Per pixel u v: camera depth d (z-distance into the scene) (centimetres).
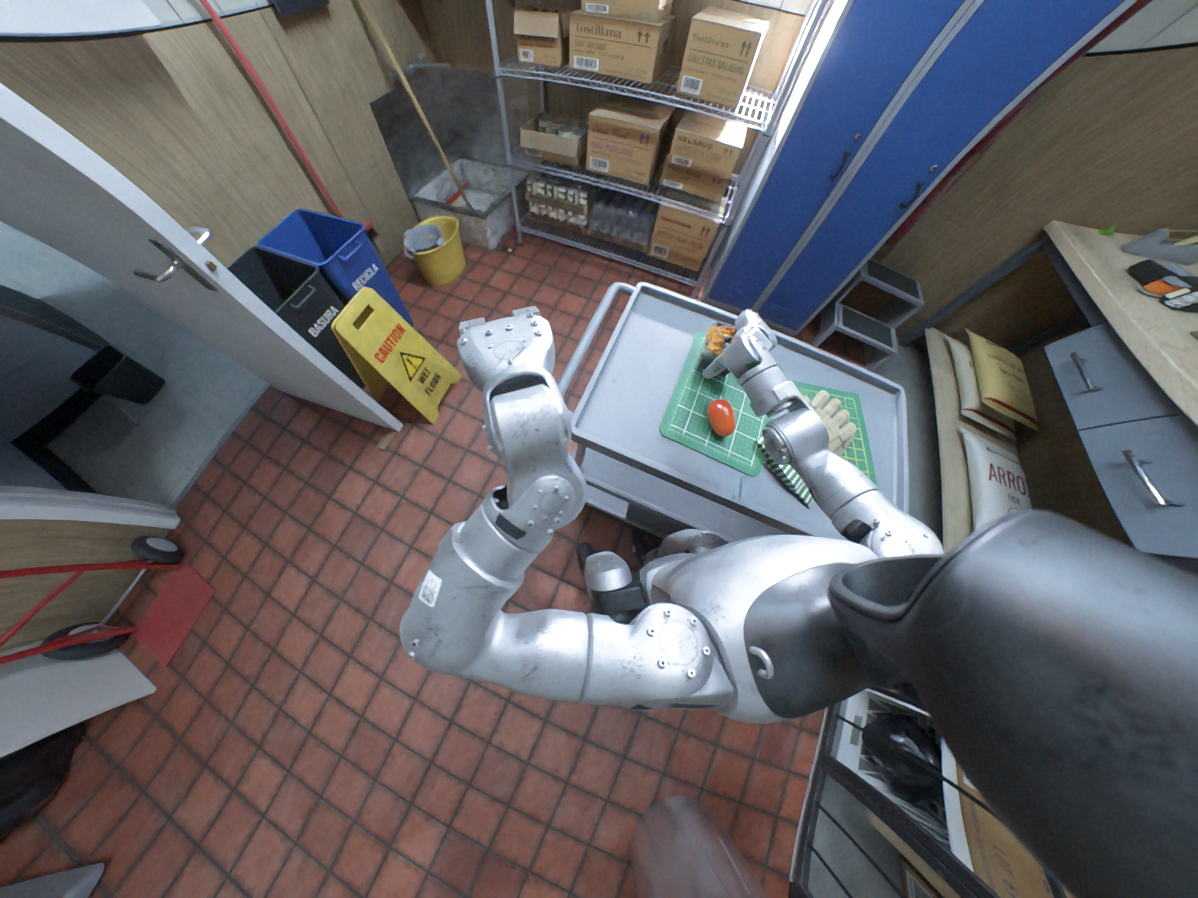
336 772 94.3
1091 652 7.6
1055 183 94.8
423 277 191.6
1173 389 66.8
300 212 127.6
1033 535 9.9
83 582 99.9
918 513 135.3
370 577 123.1
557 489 20.6
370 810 90.1
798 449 38.2
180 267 56.3
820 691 19.7
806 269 138.5
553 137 139.9
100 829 85.3
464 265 193.9
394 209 181.6
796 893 79.1
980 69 65.2
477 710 105.4
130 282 78.1
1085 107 82.6
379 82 135.5
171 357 167.2
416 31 136.9
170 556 112.4
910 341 172.2
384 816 89.6
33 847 84.6
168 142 82.4
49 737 88.2
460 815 91.0
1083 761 7.5
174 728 95.8
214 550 124.0
